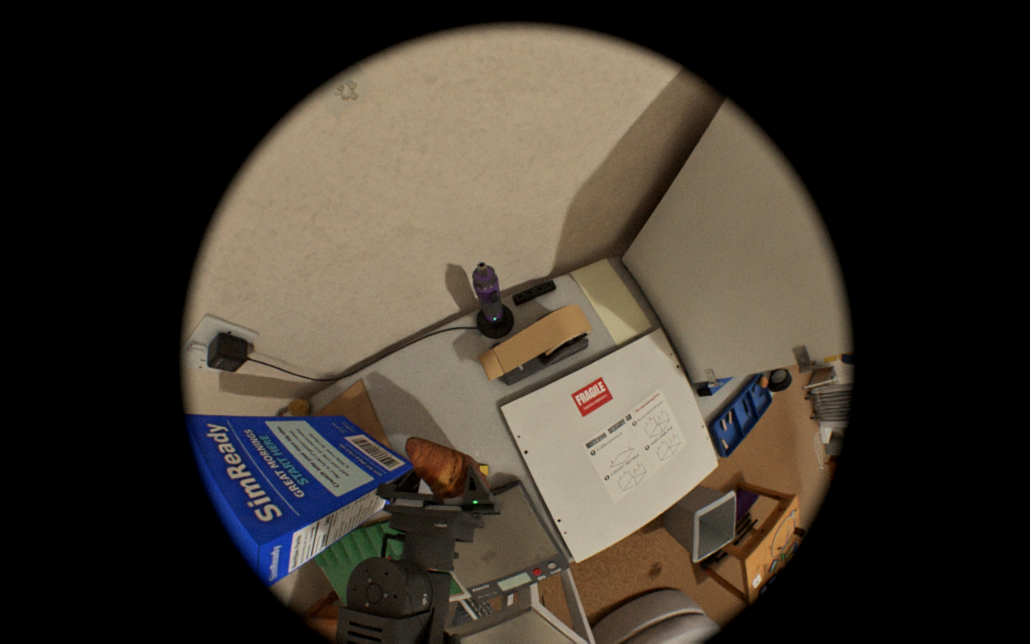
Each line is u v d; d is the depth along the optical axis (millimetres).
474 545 315
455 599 309
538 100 129
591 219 352
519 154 187
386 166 140
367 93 75
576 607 455
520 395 408
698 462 359
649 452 367
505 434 392
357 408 394
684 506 791
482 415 399
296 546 107
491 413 400
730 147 133
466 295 427
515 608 326
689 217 253
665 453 366
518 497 337
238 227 91
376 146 118
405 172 155
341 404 394
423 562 147
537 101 130
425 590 113
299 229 139
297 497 139
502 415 400
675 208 268
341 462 245
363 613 73
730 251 217
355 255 212
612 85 120
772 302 184
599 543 329
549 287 439
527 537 320
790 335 170
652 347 413
